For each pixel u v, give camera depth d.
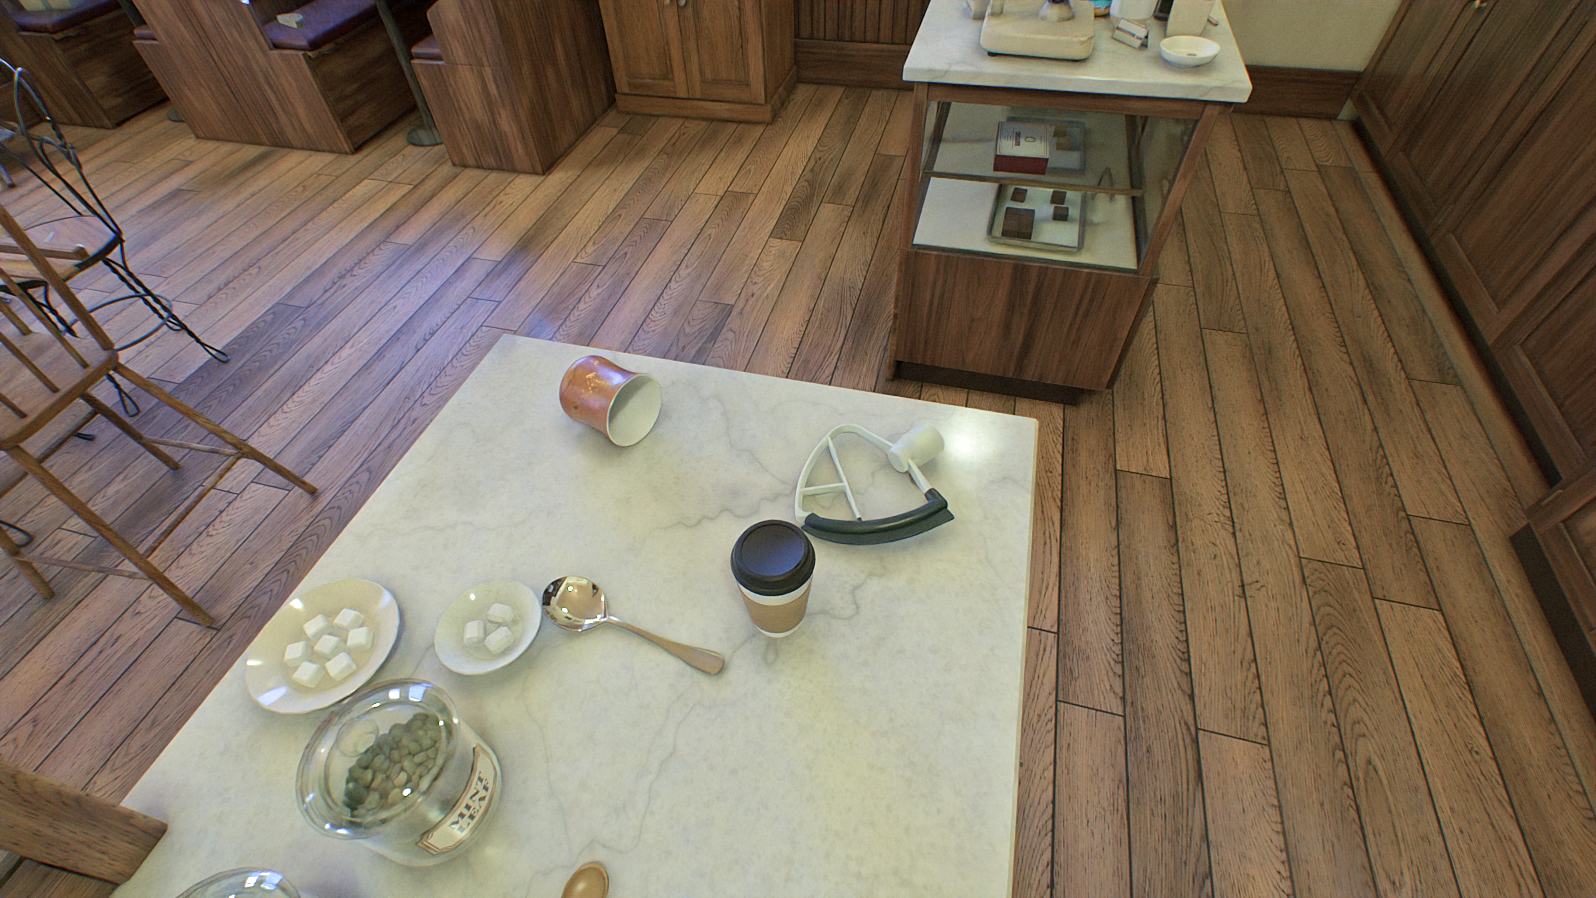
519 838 0.516
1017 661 0.588
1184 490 1.829
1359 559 1.675
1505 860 1.263
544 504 0.719
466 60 2.791
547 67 2.985
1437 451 1.877
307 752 0.564
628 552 0.677
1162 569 1.680
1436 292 2.309
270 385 2.258
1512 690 1.459
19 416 1.362
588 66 3.279
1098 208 1.878
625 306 2.450
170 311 2.191
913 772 0.534
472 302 2.504
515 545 0.688
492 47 2.722
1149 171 2.894
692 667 0.597
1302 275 2.398
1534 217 1.914
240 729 0.579
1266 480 1.839
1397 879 1.252
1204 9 1.434
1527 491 1.781
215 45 3.063
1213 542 1.723
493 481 0.743
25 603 1.757
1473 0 2.318
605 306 2.455
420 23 3.548
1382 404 1.996
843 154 3.104
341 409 2.170
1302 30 2.929
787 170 3.032
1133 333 1.800
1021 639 0.601
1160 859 1.288
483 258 2.686
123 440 2.122
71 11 3.391
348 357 2.333
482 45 2.727
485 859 0.508
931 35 1.567
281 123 3.280
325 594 0.642
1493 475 1.818
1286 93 3.088
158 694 1.583
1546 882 1.239
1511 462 1.843
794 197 2.882
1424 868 1.261
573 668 0.601
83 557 1.842
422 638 0.626
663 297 2.474
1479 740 1.398
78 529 1.904
